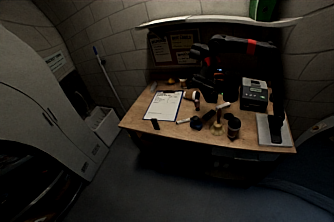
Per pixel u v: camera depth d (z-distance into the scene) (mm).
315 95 727
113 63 1277
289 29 548
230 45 412
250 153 631
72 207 1157
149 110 907
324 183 625
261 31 619
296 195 880
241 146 589
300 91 752
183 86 1010
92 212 1103
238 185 1153
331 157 480
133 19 871
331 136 411
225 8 621
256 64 808
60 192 1134
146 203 1197
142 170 1510
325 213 836
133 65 1215
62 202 1101
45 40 1058
